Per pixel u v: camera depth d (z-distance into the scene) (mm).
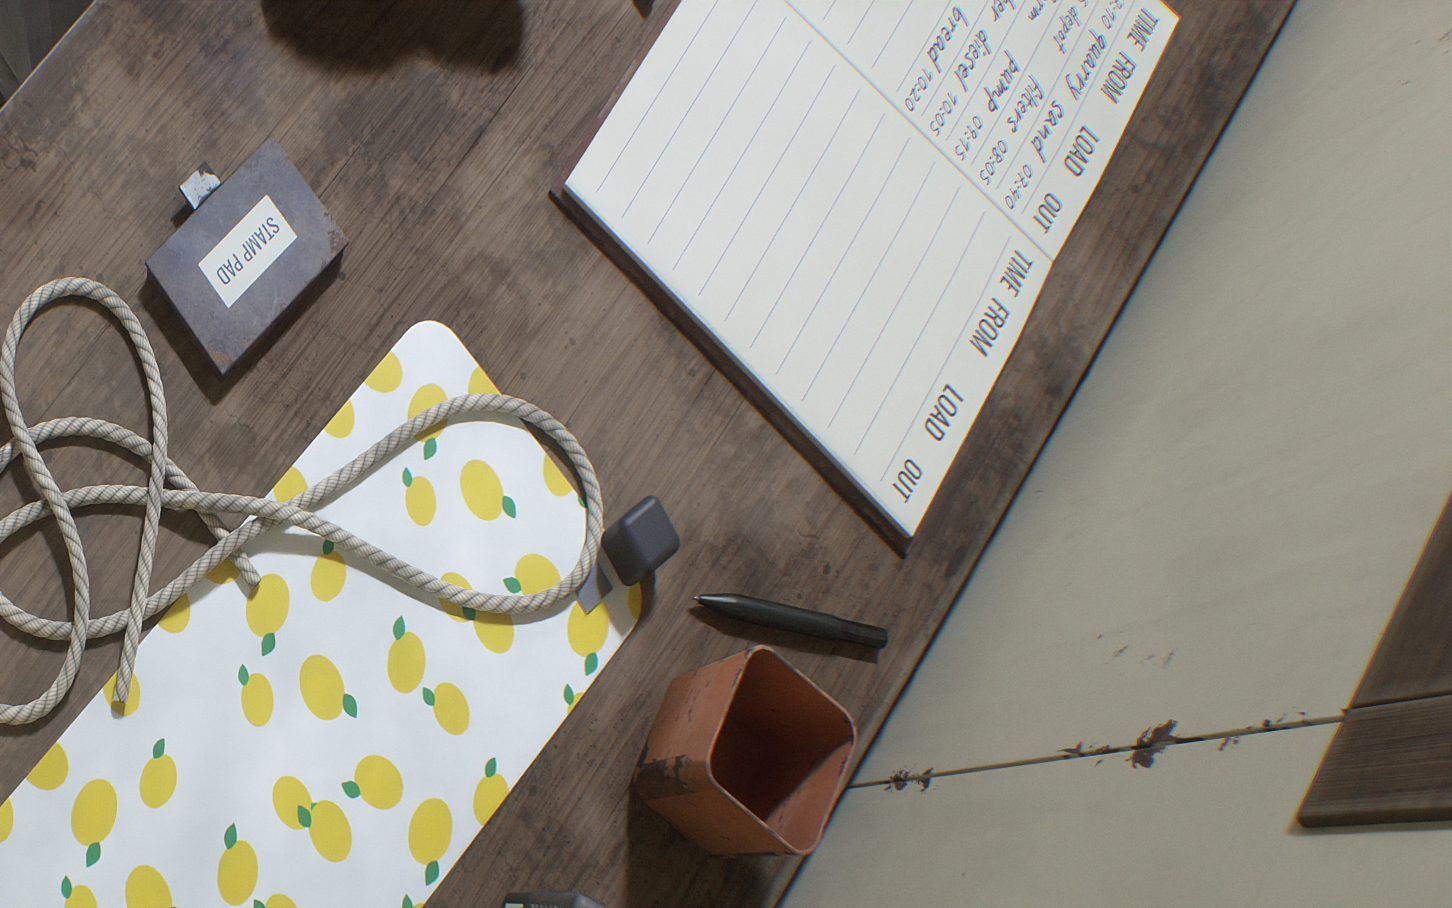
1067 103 736
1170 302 712
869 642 672
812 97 730
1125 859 456
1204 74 763
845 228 713
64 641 663
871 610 685
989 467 705
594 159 717
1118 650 544
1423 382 468
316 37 739
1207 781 442
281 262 692
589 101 739
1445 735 357
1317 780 391
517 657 670
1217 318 649
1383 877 351
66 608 666
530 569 680
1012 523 721
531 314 711
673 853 655
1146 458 626
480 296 711
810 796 589
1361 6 723
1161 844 443
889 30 742
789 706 609
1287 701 430
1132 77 744
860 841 648
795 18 743
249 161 703
